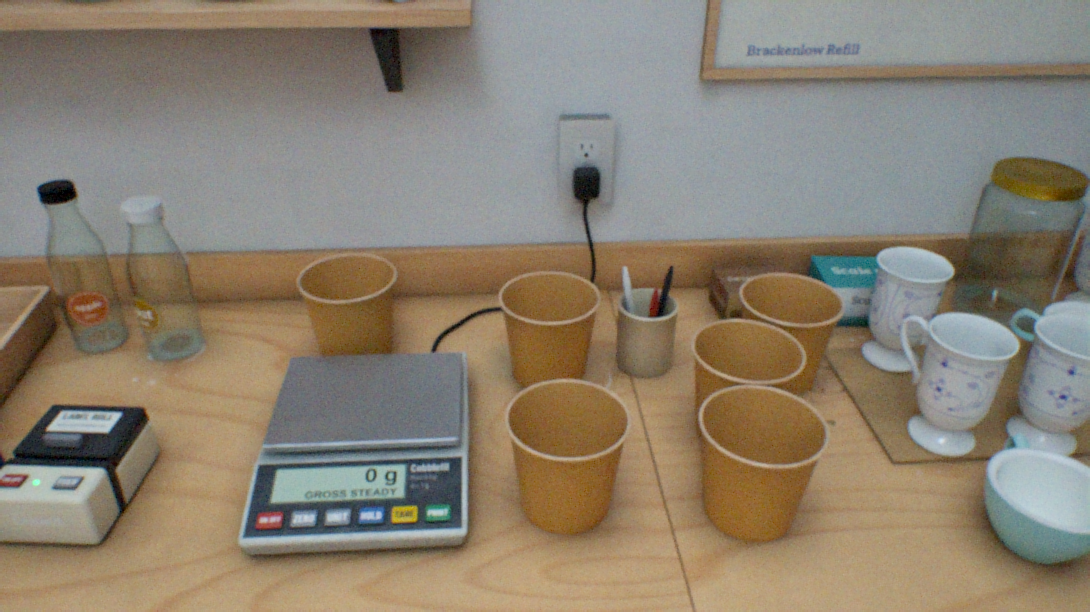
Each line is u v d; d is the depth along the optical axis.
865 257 1.159
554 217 1.156
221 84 1.033
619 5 1.017
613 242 1.172
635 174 1.131
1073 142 1.150
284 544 0.755
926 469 0.879
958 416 0.857
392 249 1.149
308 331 1.099
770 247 1.178
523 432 0.825
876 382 1.003
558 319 1.040
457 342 1.079
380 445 0.824
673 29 1.036
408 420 0.850
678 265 1.183
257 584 0.745
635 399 0.979
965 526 0.810
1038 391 0.864
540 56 1.042
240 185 1.102
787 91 1.086
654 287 1.199
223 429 0.928
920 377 0.887
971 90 1.102
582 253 1.163
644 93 1.075
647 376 1.013
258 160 1.086
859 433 0.928
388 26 0.866
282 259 1.137
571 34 1.031
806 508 0.829
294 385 0.899
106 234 1.125
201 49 1.010
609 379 1.012
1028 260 1.217
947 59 1.071
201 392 0.985
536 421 0.836
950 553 0.781
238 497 0.838
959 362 0.828
